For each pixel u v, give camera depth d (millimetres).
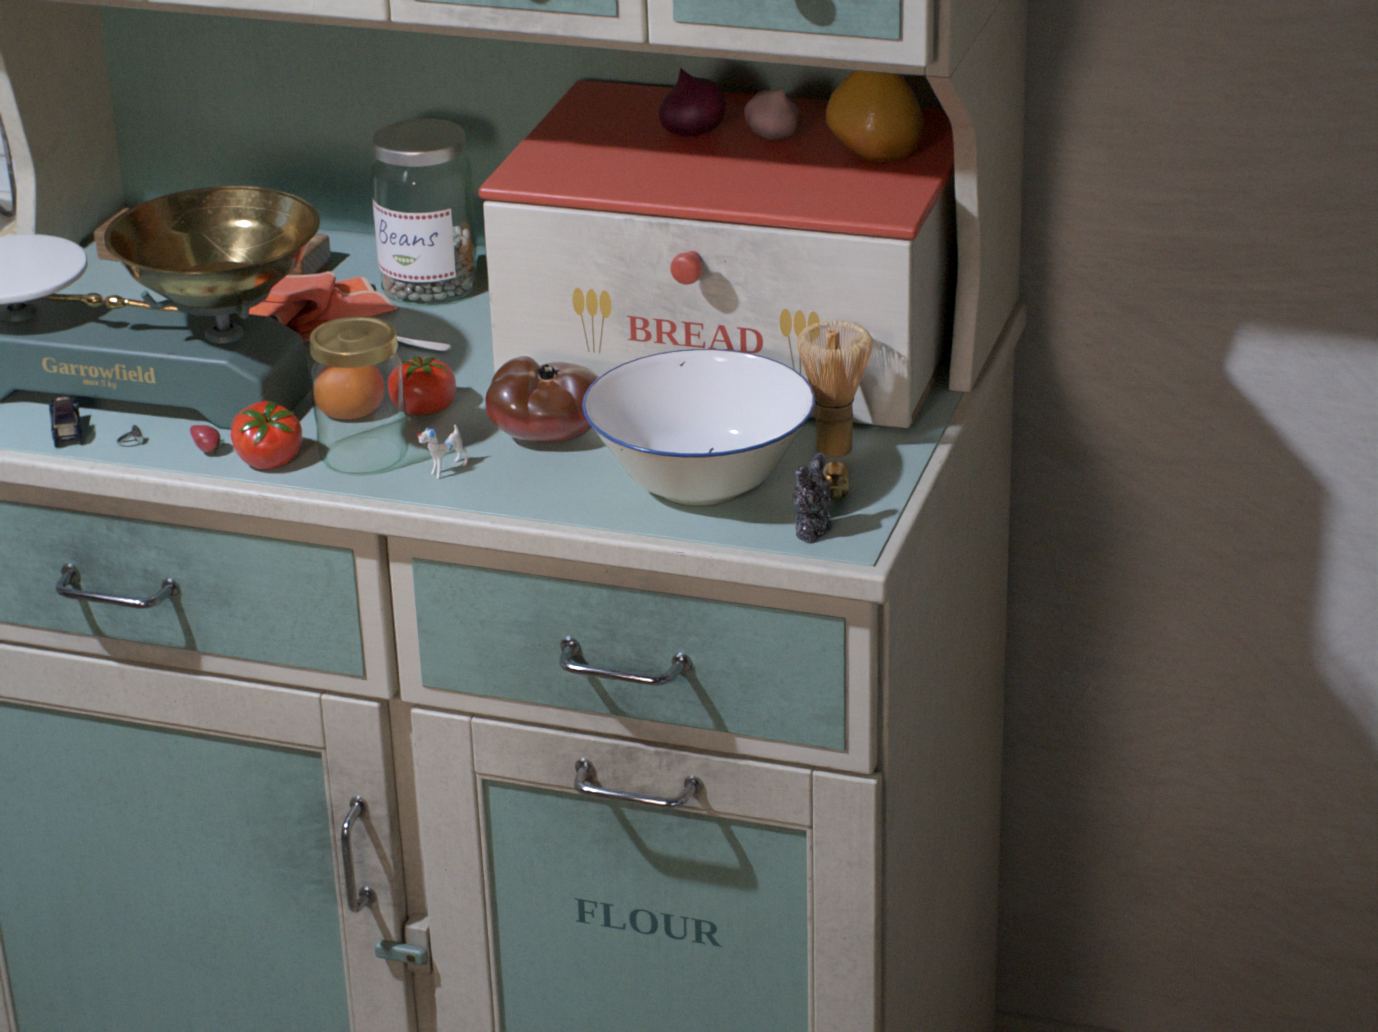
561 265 2493
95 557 2527
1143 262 2644
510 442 2479
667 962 2555
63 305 2587
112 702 2603
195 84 2851
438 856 2570
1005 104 2520
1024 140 2624
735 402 2441
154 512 2487
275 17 2456
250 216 2549
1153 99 2568
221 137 2871
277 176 2872
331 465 2452
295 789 2594
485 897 2579
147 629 2547
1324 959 2939
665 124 2555
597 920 2557
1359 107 2514
